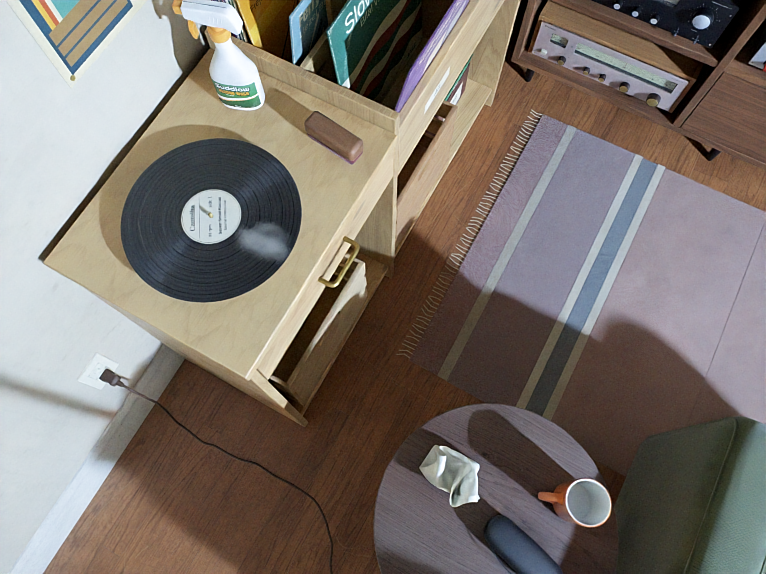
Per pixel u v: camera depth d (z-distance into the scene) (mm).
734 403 1675
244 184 1031
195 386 1711
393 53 1244
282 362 1631
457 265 1820
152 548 1576
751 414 1665
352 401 1693
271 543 1577
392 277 1810
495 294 1785
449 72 1247
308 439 1661
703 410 1670
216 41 953
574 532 1114
